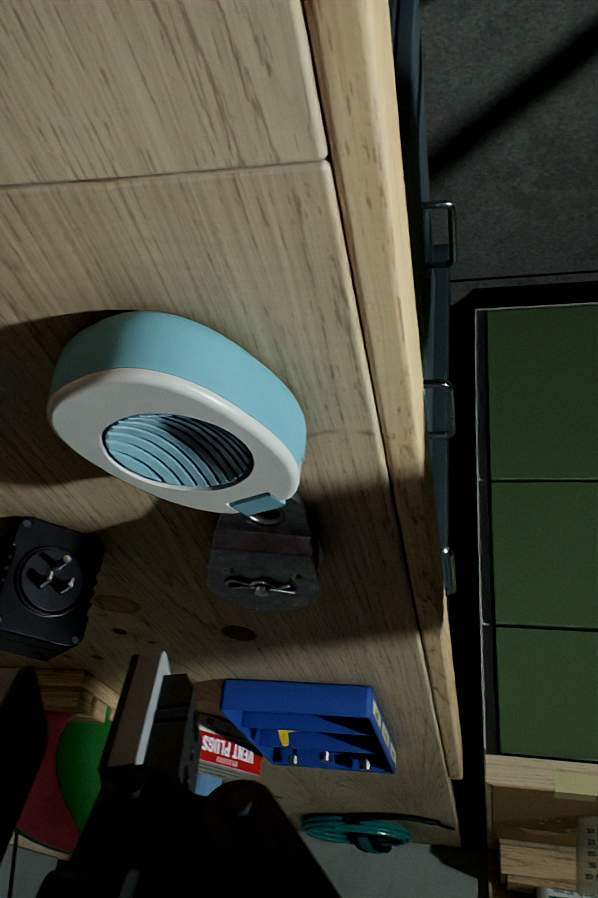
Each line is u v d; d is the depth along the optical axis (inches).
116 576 23.27
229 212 11.20
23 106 10.16
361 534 19.34
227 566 18.96
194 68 9.46
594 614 46.14
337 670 28.75
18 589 19.42
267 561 18.59
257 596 19.99
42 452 17.52
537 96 49.52
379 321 12.84
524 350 55.90
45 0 9.01
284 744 33.19
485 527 50.78
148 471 14.88
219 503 15.46
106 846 5.35
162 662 7.26
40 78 9.81
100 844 5.37
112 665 31.06
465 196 56.13
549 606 46.81
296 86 9.50
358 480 17.14
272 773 46.29
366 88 9.48
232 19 8.93
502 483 51.20
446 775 41.67
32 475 18.47
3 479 18.78
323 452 16.32
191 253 11.94
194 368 12.57
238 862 5.11
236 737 36.81
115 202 11.28
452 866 62.27
